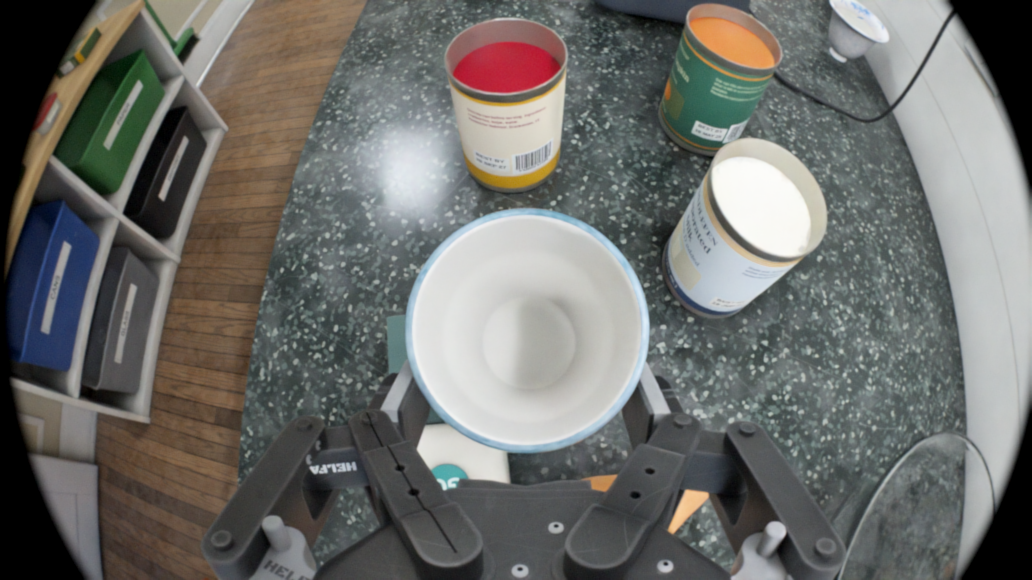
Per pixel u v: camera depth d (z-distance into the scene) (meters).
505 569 0.077
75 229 0.835
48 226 0.874
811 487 0.268
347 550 0.079
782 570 0.075
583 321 0.219
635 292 0.145
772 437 0.283
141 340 1.184
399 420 0.131
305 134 1.508
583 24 0.413
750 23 0.280
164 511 1.065
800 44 0.417
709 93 0.291
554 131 0.299
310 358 0.307
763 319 0.311
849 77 0.403
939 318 0.305
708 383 0.297
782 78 0.388
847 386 0.291
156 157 1.435
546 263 0.198
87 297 0.905
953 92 0.271
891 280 0.319
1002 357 0.230
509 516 0.091
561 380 0.230
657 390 0.141
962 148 0.276
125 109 0.960
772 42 0.272
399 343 0.264
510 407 0.196
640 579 0.073
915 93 0.336
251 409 0.295
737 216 0.236
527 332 0.246
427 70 0.394
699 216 0.245
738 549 0.098
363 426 0.119
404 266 0.328
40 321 0.703
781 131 0.368
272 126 1.534
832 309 0.312
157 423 1.164
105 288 1.213
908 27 0.314
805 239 0.231
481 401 0.188
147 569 0.984
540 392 0.226
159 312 1.257
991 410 0.236
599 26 0.412
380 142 0.366
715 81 0.278
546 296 0.239
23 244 0.767
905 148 0.370
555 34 0.261
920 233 0.334
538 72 0.276
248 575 0.071
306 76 1.618
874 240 0.331
